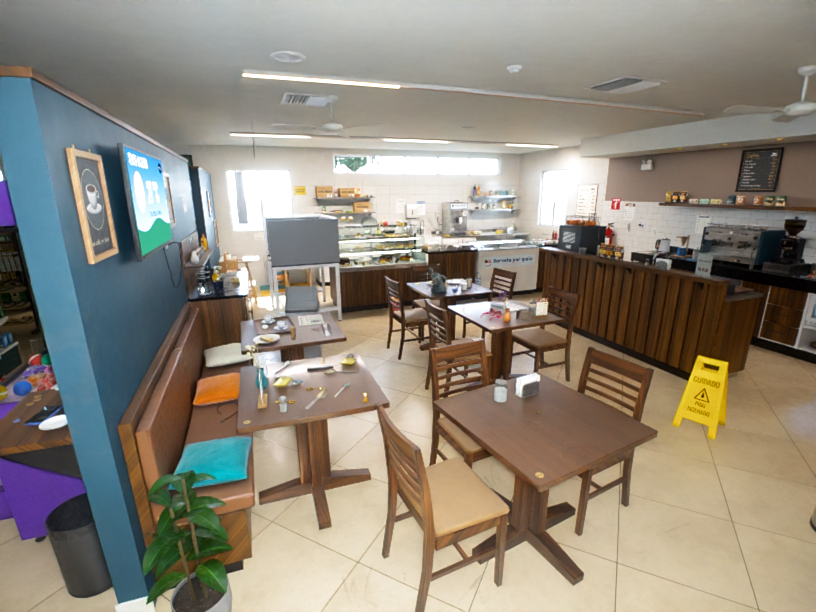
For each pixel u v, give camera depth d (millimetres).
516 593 1940
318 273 8484
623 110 4629
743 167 5439
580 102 4064
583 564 2088
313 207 8541
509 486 2664
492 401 2225
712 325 3805
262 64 2918
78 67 2871
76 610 1849
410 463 1679
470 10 2074
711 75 3193
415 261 6935
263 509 2480
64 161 1436
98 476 1603
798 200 4915
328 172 8469
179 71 3040
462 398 2260
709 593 1915
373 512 2455
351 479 2684
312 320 3644
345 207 8770
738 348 3984
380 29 2315
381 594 1943
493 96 3971
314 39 2455
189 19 2132
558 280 5723
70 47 2477
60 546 1817
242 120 5138
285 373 2589
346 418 3493
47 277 1383
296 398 2272
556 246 7623
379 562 2116
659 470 2793
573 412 2104
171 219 3326
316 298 4527
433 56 2789
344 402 2226
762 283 4826
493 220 10095
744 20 2147
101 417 1553
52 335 1430
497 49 2652
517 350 4965
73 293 1421
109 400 1631
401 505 2510
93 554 1877
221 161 7741
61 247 1376
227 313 3915
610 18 2159
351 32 2354
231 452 2115
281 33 2353
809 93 3701
